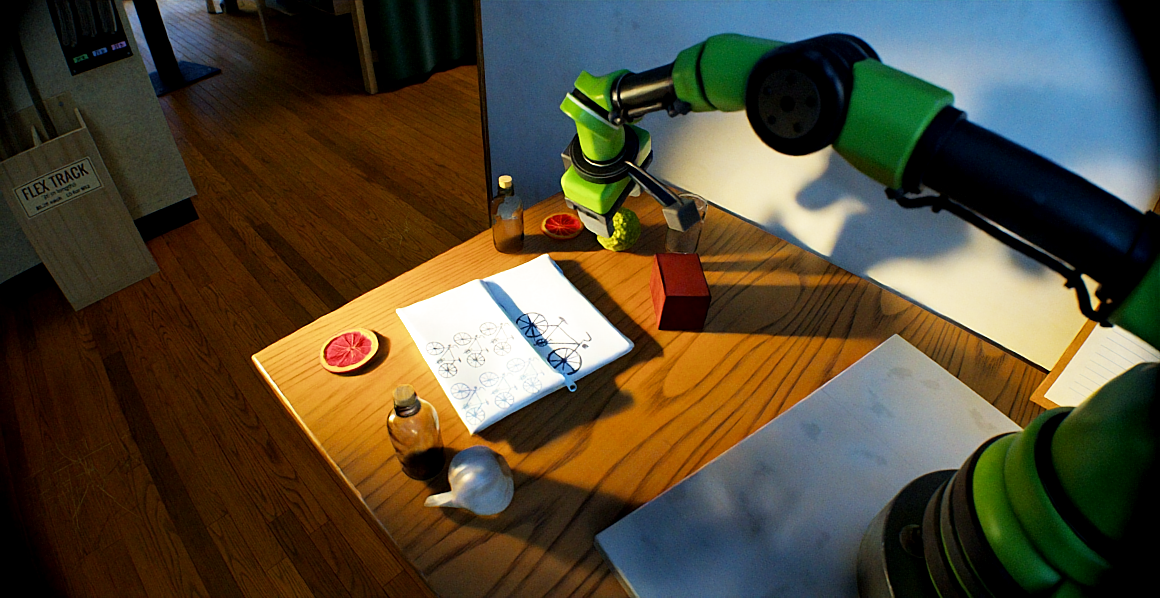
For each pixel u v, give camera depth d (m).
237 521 1.143
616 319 0.604
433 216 2.059
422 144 2.497
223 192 2.155
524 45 0.922
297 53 3.453
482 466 0.401
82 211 1.496
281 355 0.548
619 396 0.524
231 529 1.127
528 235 0.718
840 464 0.454
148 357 1.483
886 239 0.644
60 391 1.366
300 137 2.530
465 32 3.156
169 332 1.561
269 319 1.621
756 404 0.522
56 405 1.330
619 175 0.517
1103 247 0.210
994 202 0.243
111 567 1.029
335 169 2.307
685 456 0.477
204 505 1.164
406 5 2.770
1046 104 0.460
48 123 1.463
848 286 0.660
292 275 1.777
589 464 0.468
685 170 0.812
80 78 1.490
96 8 1.423
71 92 1.488
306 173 2.277
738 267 0.681
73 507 1.119
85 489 1.158
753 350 0.575
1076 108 0.442
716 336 0.589
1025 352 0.579
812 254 0.707
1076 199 0.218
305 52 3.467
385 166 2.335
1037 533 0.250
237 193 2.150
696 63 0.349
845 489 0.436
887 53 0.545
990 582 0.269
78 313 1.600
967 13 0.474
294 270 1.797
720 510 0.422
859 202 0.647
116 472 1.202
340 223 2.007
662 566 0.388
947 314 0.630
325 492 1.212
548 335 0.573
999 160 0.239
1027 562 0.254
